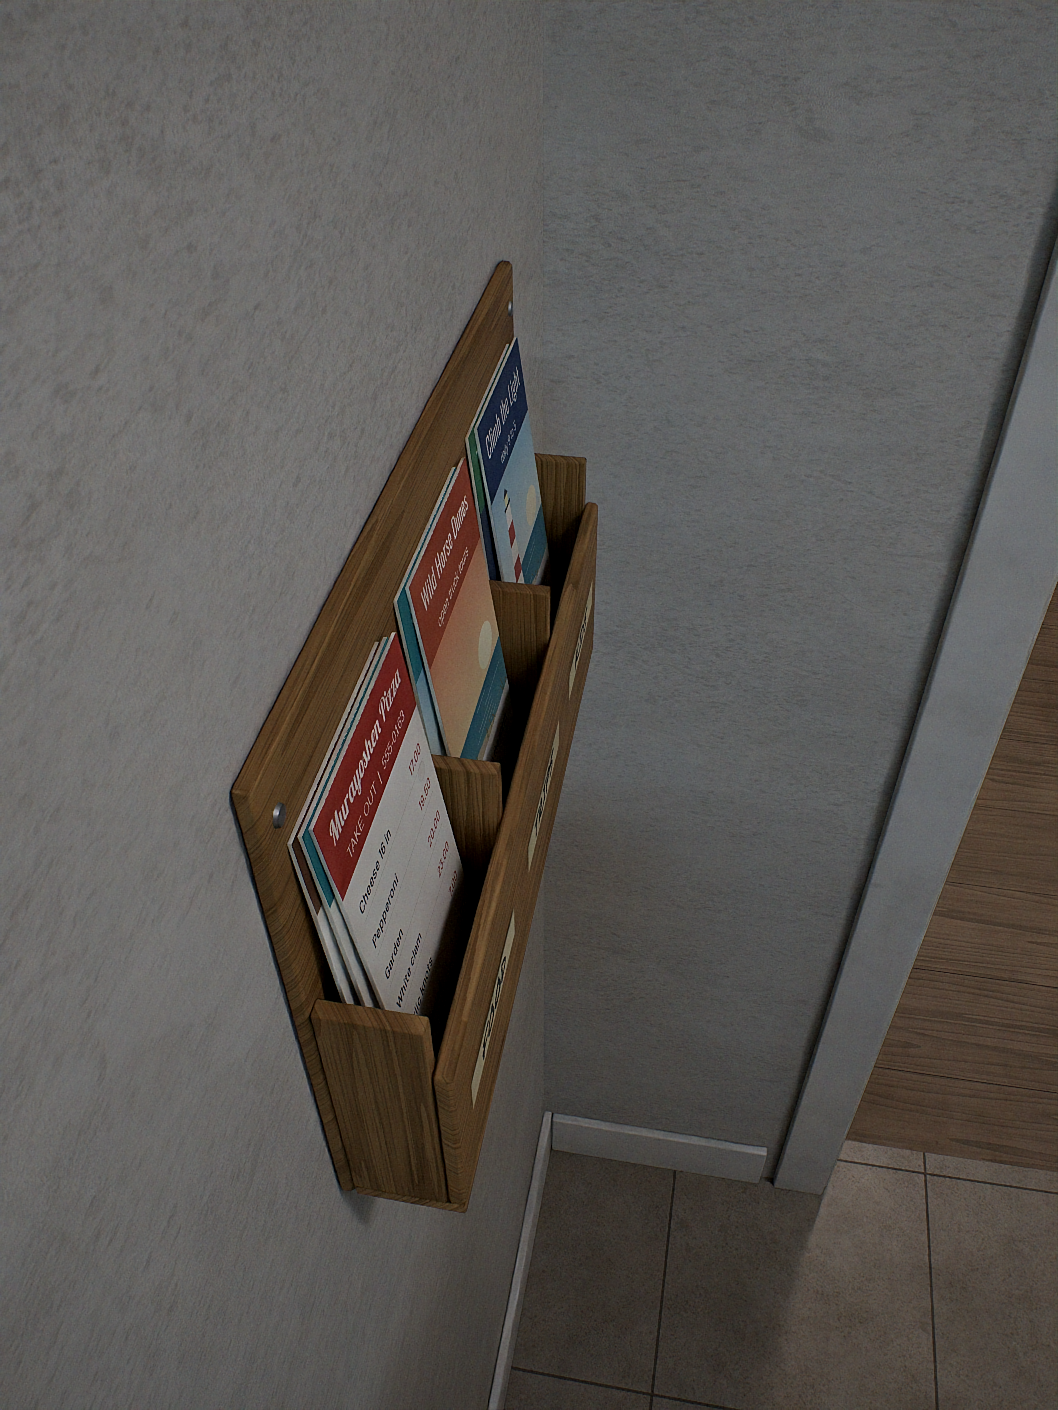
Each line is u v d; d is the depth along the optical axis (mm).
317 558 382
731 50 638
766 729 980
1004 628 849
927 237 687
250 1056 373
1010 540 799
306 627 379
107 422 240
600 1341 1370
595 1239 1461
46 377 216
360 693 412
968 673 883
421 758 469
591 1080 1428
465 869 537
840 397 767
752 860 1096
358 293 390
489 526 588
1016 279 693
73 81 212
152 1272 313
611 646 950
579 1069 1416
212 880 326
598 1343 1369
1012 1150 1538
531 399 760
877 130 652
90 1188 272
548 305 761
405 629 461
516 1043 1109
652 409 798
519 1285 1340
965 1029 1676
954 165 657
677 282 735
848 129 655
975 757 939
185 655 291
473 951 459
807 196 684
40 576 223
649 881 1145
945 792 972
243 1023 363
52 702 233
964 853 1919
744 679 947
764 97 652
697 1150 1477
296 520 358
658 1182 1515
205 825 316
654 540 872
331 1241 502
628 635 938
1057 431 739
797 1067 1324
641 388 789
